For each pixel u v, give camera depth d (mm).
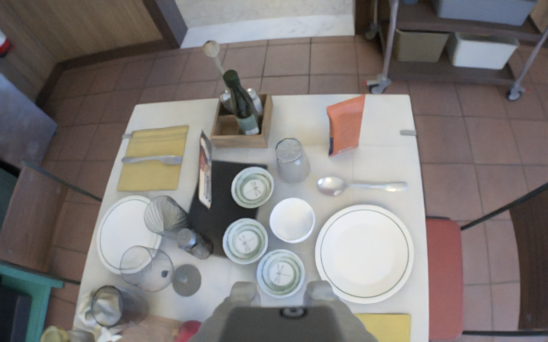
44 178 866
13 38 1824
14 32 1823
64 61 2305
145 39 2103
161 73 2075
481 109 1511
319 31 1985
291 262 595
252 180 691
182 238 558
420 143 1488
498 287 1104
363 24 1826
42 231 841
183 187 728
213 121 804
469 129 1470
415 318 511
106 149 1843
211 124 801
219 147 755
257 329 70
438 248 825
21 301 1205
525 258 591
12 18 1773
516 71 1586
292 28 2044
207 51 535
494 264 1152
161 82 2028
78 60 2296
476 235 1229
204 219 677
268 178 677
